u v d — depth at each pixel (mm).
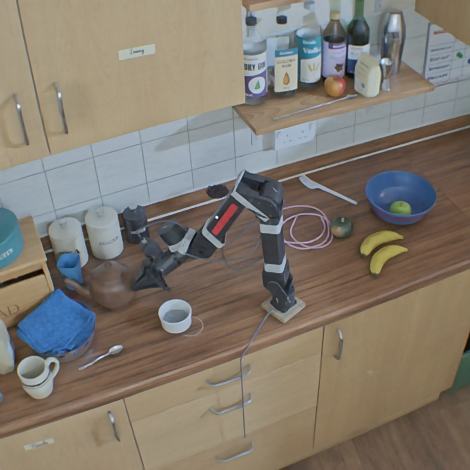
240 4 1504
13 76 1390
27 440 1723
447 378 2496
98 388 1719
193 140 2091
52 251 2113
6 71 1375
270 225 1675
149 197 2160
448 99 2427
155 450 1989
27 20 1323
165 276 1852
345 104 1972
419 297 2046
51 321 1798
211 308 1912
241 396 1985
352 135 2347
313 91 2033
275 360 1938
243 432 2122
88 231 2018
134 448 1939
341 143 2350
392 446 2550
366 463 2502
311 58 1957
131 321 1886
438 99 2406
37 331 1768
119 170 2048
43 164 1923
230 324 1865
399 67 2094
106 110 1541
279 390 2048
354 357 2106
